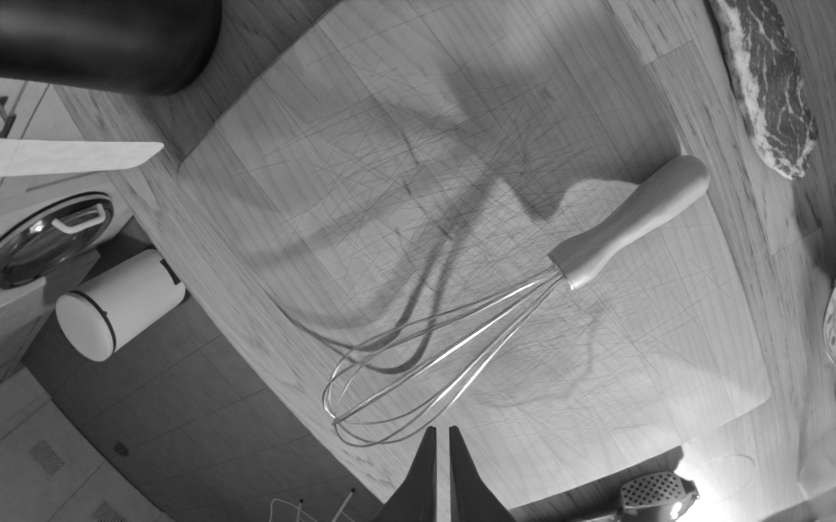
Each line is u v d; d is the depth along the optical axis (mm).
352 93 188
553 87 171
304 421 315
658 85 179
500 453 264
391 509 80
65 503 1831
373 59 180
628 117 170
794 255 196
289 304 243
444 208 203
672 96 180
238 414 1686
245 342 292
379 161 199
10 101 403
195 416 1766
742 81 161
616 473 285
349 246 220
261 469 1836
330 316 241
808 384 226
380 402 262
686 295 198
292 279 235
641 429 238
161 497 2260
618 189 184
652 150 173
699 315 201
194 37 186
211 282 275
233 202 222
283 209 218
